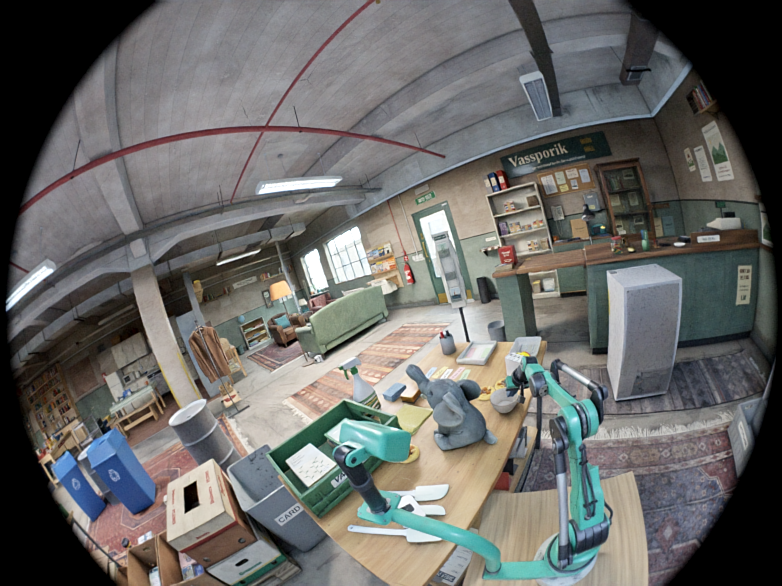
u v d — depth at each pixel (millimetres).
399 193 4976
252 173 2869
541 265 1861
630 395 1054
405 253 5496
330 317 4269
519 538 330
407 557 341
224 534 552
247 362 5885
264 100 1519
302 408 2693
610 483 321
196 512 554
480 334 3187
